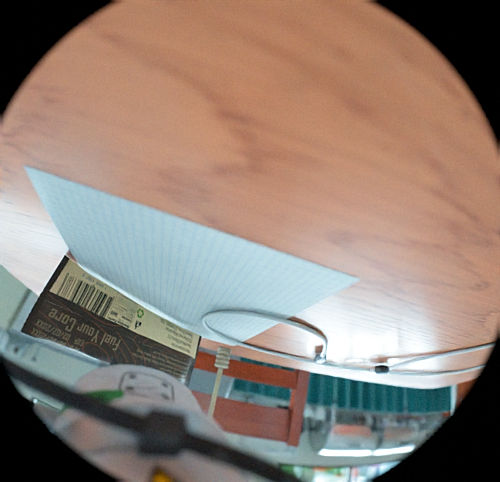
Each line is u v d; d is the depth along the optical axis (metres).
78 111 0.067
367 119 0.056
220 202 0.090
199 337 0.288
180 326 0.273
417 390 2.303
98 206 0.107
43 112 0.069
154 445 0.051
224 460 0.051
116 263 0.157
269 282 0.137
